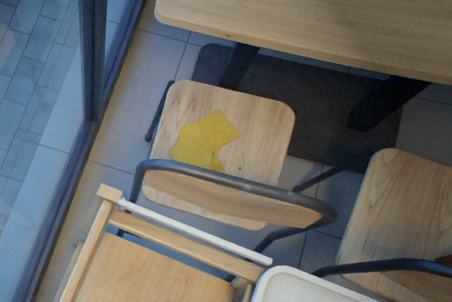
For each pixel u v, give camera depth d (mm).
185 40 1907
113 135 1795
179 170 859
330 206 844
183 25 1076
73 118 1819
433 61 1013
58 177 1750
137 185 1059
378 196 1229
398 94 1536
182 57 1885
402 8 1050
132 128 1802
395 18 1044
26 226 1697
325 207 840
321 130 1767
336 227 1673
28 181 1748
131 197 1216
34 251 1568
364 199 1228
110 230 1686
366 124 1714
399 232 1202
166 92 1386
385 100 1576
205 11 1065
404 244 1193
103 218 792
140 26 1931
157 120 1586
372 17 1047
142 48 1902
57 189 1630
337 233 1667
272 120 1298
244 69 1626
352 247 1193
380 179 1242
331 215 855
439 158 1737
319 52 1033
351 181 1720
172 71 1869
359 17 1048
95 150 1779
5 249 1674
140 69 1875
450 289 873
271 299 855
